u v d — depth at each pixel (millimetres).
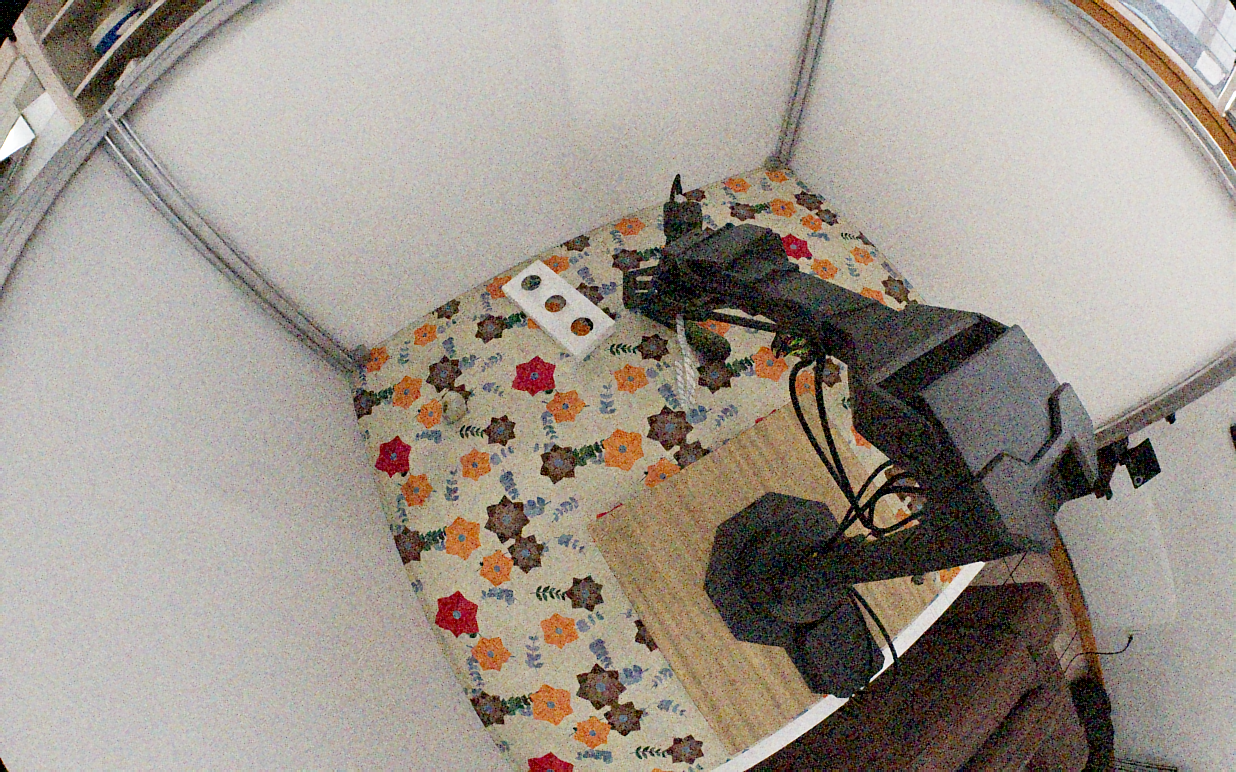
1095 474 98
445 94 387
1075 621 954
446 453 595
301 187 367
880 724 634
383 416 622
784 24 483
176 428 216
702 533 528
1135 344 274
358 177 411
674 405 610
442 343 668
